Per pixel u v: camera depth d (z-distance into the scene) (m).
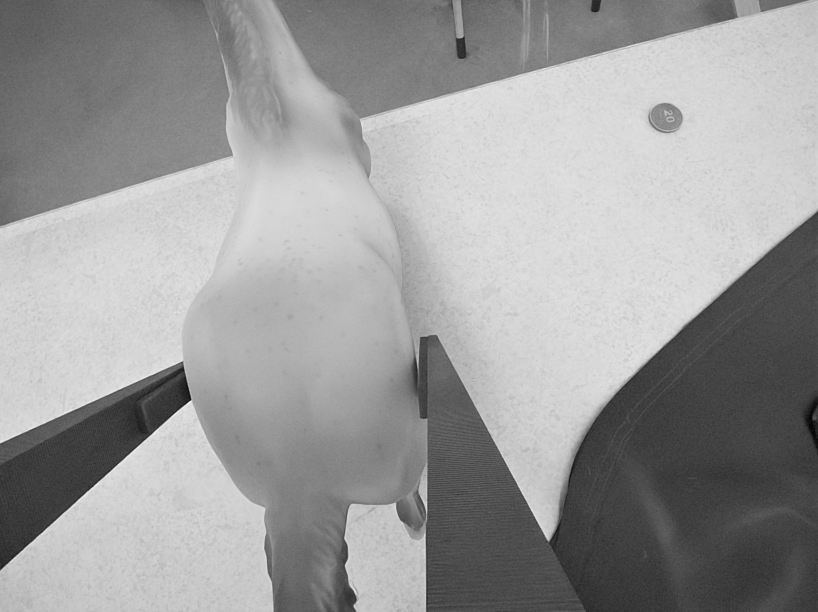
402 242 0.280
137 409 0.080
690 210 0.272
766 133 0.279
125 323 0.281
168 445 0.262
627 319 0.260
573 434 0.248
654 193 0.276
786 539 0.223
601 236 0.272
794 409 0.240
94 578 0.248
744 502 0.220
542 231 0.275
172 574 0.246
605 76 0.296
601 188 0.279
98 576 0.249
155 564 0.248
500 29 1.172
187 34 1.241
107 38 1.260
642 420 0.244
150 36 1.250
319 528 0.079
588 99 0.293
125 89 1.215
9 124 1.220
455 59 1.161
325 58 1.189
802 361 0.245
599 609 0.202
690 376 0.248
